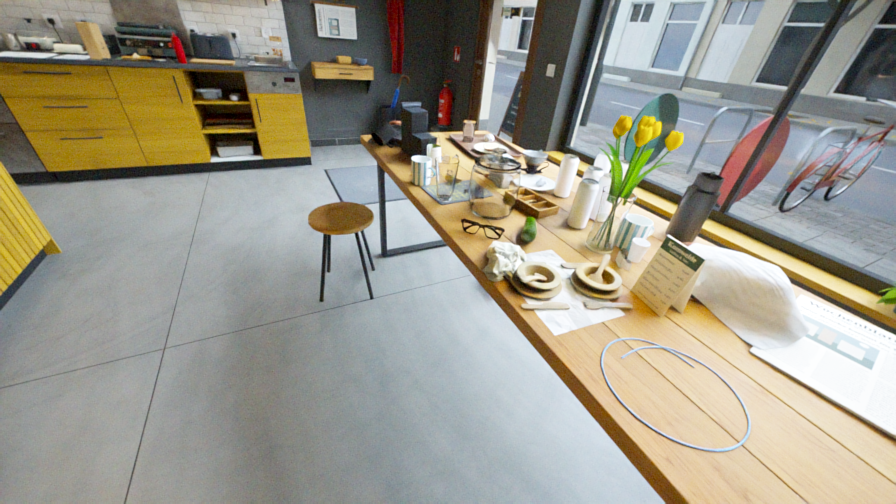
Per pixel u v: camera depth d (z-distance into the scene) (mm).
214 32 3094
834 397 637
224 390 1345
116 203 2502
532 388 1473
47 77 2338
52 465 1082
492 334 1721
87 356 1420
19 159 2488
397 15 3568
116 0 2725
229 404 1299
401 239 2418
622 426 563
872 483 519
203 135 2948
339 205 1785
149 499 1029
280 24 3270
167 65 2559
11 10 2538
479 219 1152
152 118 2696
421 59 4011
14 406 1225
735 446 547
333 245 2279
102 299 1695
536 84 2790
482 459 1209
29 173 2614
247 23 3161
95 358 1415
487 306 1896
